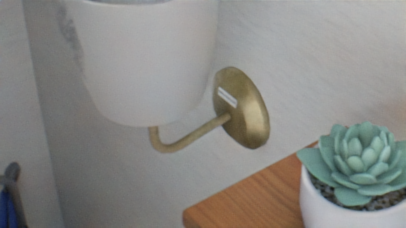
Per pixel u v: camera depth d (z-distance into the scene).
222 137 0.891
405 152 0.555
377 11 0.626
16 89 1.348
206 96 0.889
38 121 1.405
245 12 0.772
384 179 0.532
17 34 1.309
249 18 0.770
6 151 1.381
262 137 0.806
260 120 0.796
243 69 0.809
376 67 0.649
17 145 1.392
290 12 0.715
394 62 0.630
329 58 0.693
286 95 0.763
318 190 0.559
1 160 1.381
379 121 0.668
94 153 1.246
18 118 1.373
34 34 1.290
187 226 0.600
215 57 0.845
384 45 0.633
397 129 0.653
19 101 1.361
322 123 0.732
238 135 0.821
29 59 1.343
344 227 0.529
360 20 0.645
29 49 1.336
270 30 0.749
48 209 1.497
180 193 1.033
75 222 1.466
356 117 0.690
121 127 1.118
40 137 1.421
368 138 0.550
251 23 0.770
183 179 1.011
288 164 0.652
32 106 1.384
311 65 0.716
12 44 1.309
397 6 0.607
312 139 0.753
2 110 1.344
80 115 1.239
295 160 0.656
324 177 0.535
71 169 1.371
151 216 1.143
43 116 1.399
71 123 1.287
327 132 0.731
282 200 0.617
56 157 1.419
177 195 1.043
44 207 1.488
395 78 0.635
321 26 0.687
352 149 0.533
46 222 1.505
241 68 0.811
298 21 0.710
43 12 1.222
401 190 0.564
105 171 1.234
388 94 0.648
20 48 1.323
